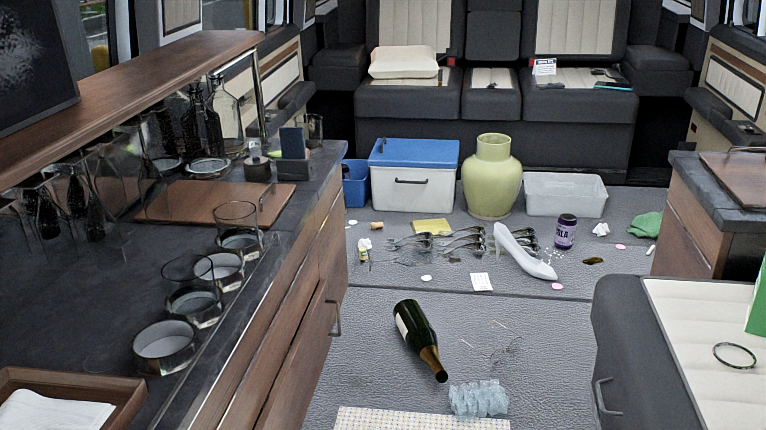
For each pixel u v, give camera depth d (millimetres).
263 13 2308
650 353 1038
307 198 1357
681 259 1487
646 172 2631
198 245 1173
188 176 1482
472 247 2049
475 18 2715
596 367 1385
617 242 2126
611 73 2656
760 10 2048
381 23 2842
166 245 1176
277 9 2535
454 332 1692
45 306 999
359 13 3037
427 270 1989
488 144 2181
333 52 2776
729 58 2160
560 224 2048
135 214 1303
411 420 1399
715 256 1285
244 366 1033
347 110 2958
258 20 2321
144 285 1049
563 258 2037
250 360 1061
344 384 1515
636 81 2531
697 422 901
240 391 1020
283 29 2454
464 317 1753
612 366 1106
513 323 1723
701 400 942
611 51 2713
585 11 2696
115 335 925
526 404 1439
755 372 996
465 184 2267
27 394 784
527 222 2278
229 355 913
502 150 2189
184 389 815
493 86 2491
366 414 1419
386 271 1989
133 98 988
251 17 2261
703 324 1107
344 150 1665
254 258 1118
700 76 2442
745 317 1118
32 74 858
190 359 859
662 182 2526
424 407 1438
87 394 804
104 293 1030
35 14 858
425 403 1450
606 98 2360
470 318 1748
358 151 2666
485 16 2707
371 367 1569
